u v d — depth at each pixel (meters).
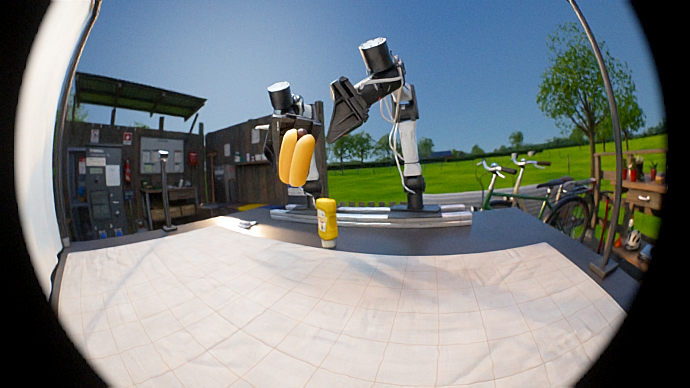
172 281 0.268
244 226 0.737
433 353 0.140
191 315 0.190
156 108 2.317
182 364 0.087
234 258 0.442
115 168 0.905
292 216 0.851
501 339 0.115
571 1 0.104
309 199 0.869
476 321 0.169
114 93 1.504
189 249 0.451
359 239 0.591
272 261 0.445
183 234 0.569
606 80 0.094
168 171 2.687
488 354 0.103
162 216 2.151
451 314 0.203
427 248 0.461
